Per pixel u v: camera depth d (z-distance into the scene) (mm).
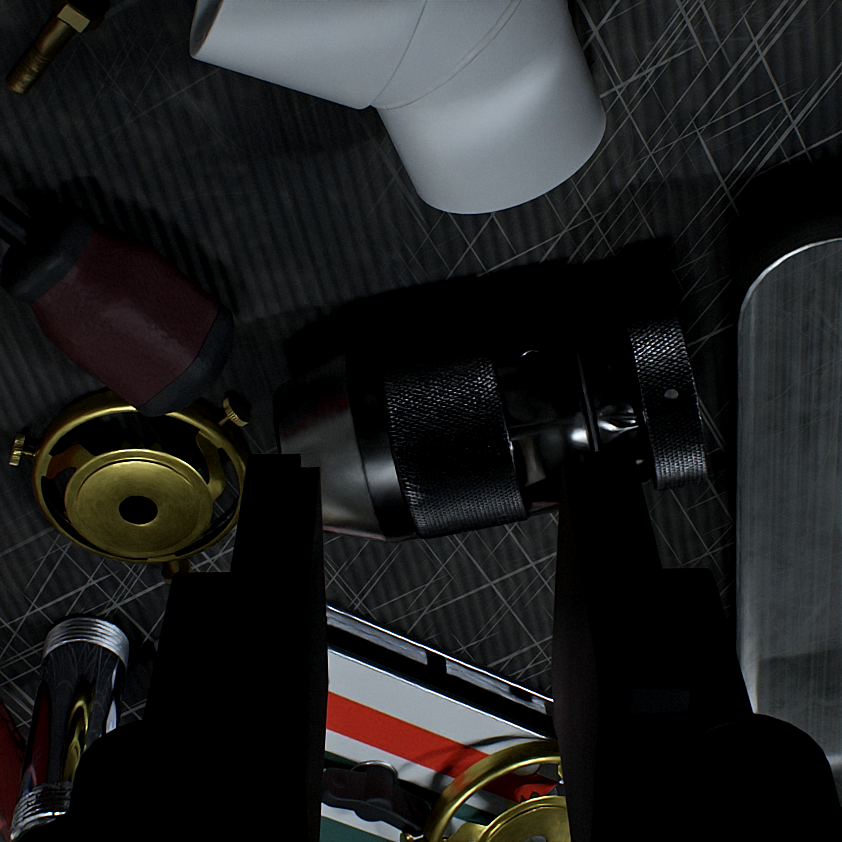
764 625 505
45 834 127
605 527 150
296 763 135
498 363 405
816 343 439
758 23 395
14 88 388
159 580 498
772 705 529
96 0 379
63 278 394
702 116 410
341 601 508
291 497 155
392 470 405
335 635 500
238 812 129
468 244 430
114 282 396
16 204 415
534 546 498
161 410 414
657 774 133
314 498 157
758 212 429
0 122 400
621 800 135
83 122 401
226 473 473
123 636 508
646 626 137
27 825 443
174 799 125
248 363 449
